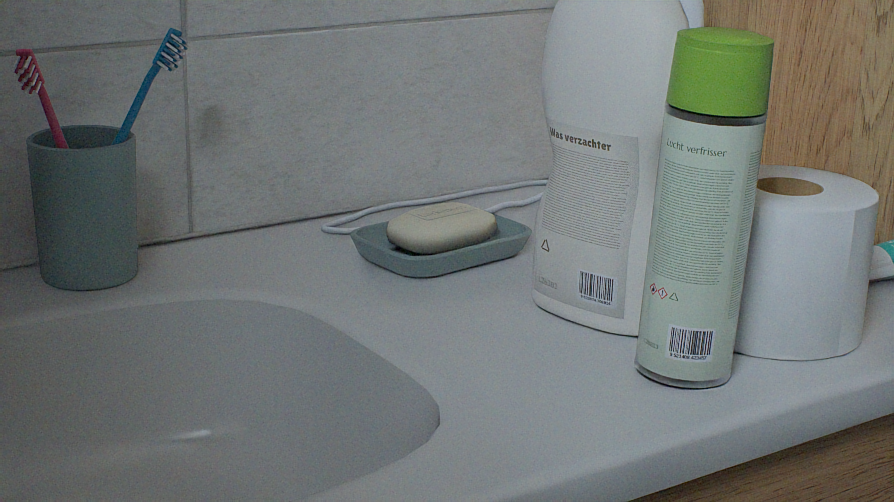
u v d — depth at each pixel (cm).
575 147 87.6
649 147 85.1
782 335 85.2
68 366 91.8
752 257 84.4
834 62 110.6
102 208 93.0
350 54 110.1
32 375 90.6
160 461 93.9
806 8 112.1
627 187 86.3
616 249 87.1
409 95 114.3
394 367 84.7
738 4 118.2
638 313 88.0
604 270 87.9
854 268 84.9
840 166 111.8
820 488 85.3
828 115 112.0
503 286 97.6
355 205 114.3
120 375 93.7
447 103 116.7
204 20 102.3
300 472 91.2
